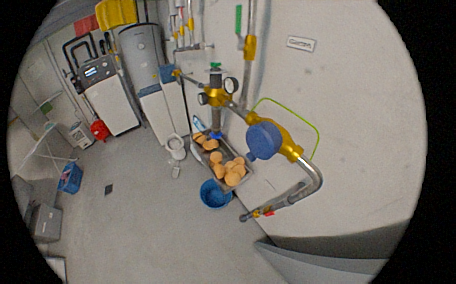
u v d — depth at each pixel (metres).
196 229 0.785
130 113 1.525
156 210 0.878
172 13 0.419
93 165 1.150
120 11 0.347
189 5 0.276
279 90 0.283
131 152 1.396
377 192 0.078
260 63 0.292
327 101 0.172
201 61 0.604
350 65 0.093
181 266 0.523
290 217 0.408
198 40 0.518
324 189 0.231
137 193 0.978
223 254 0.622
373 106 0.079
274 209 0.354
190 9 0.293
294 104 0.258
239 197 0.977
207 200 0.989
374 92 0.069
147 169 1.214
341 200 0.175
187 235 0.738
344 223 0.155
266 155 0.233
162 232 0.730
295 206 0.365
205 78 0.655
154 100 1.048
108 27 0.383
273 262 0.446
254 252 0.615
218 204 0.960
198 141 0.734
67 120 1.047
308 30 0.125
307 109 0.228
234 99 0.498
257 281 0.412
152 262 0.503
